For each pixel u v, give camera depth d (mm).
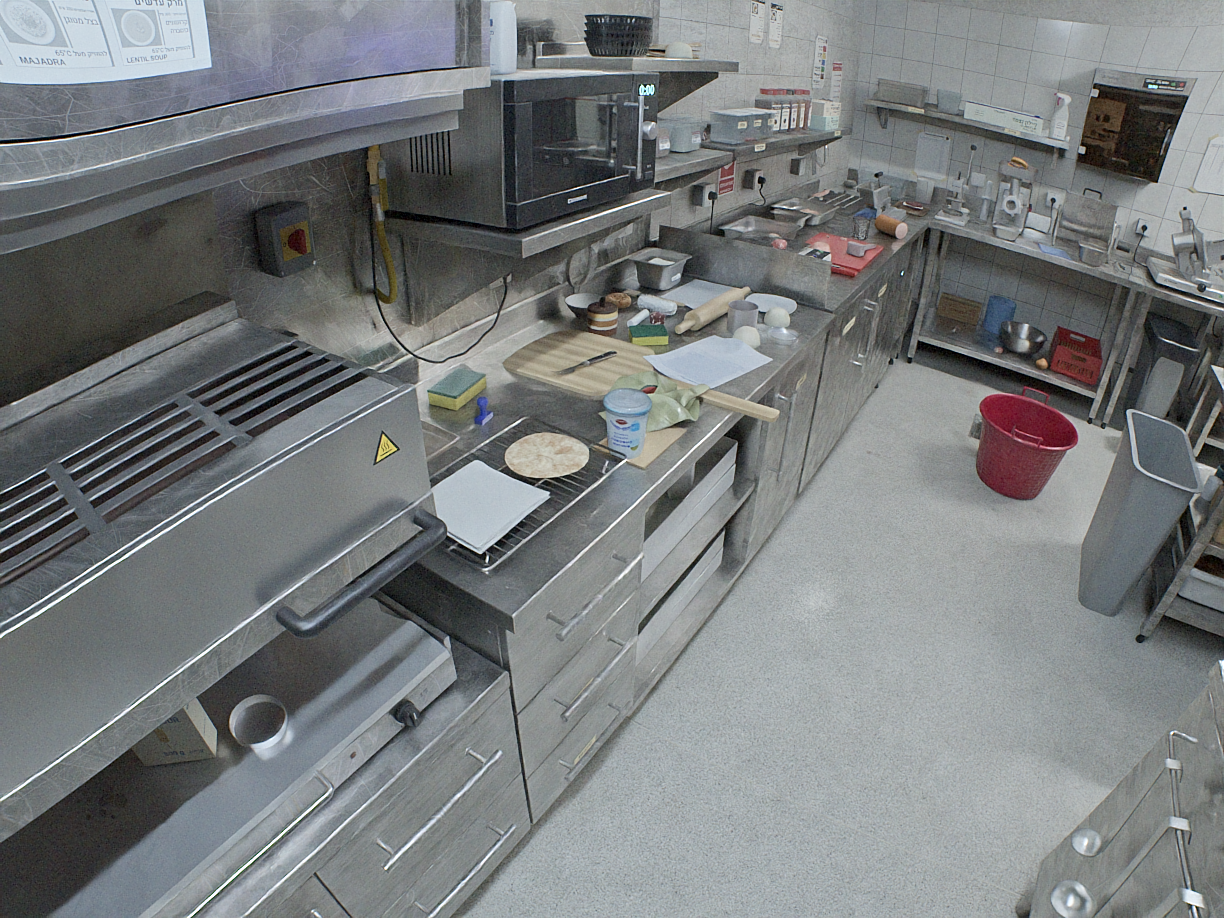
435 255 1460
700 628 2233
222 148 672
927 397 3648
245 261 1174
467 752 1094
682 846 1587
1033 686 1975
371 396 762
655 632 1903
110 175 567
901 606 2313
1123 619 2200
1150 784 897
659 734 1884
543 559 1161
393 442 782
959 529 2677
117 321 973
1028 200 3355
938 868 1483
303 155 785
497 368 1755
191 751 785
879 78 3642
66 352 904
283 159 762
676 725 1911
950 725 1875
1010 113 3325
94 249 891
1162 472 2253
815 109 2936
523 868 1521
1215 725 863
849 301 2344
